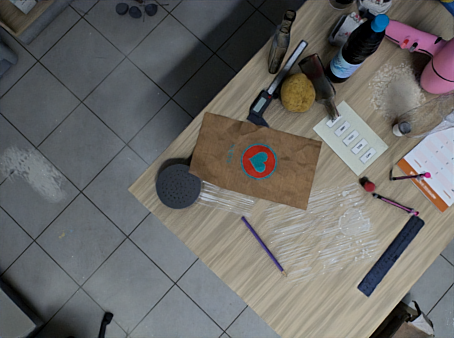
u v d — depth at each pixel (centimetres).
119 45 147.8
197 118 54.3
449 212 52.4
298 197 52.7
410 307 135.5
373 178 53.0
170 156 53.7
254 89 54.6
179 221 52.7
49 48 148.0
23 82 146.6
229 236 52.4
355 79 54.6
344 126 53.6
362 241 52.1
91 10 149.5
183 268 138.1
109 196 141.3
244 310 136.3
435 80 49.0
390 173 53.1
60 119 144.8
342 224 52.4
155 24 148.5
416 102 54.1
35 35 147.4
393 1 55.8
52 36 148.5
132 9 148.1
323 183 53.0
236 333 135.4
